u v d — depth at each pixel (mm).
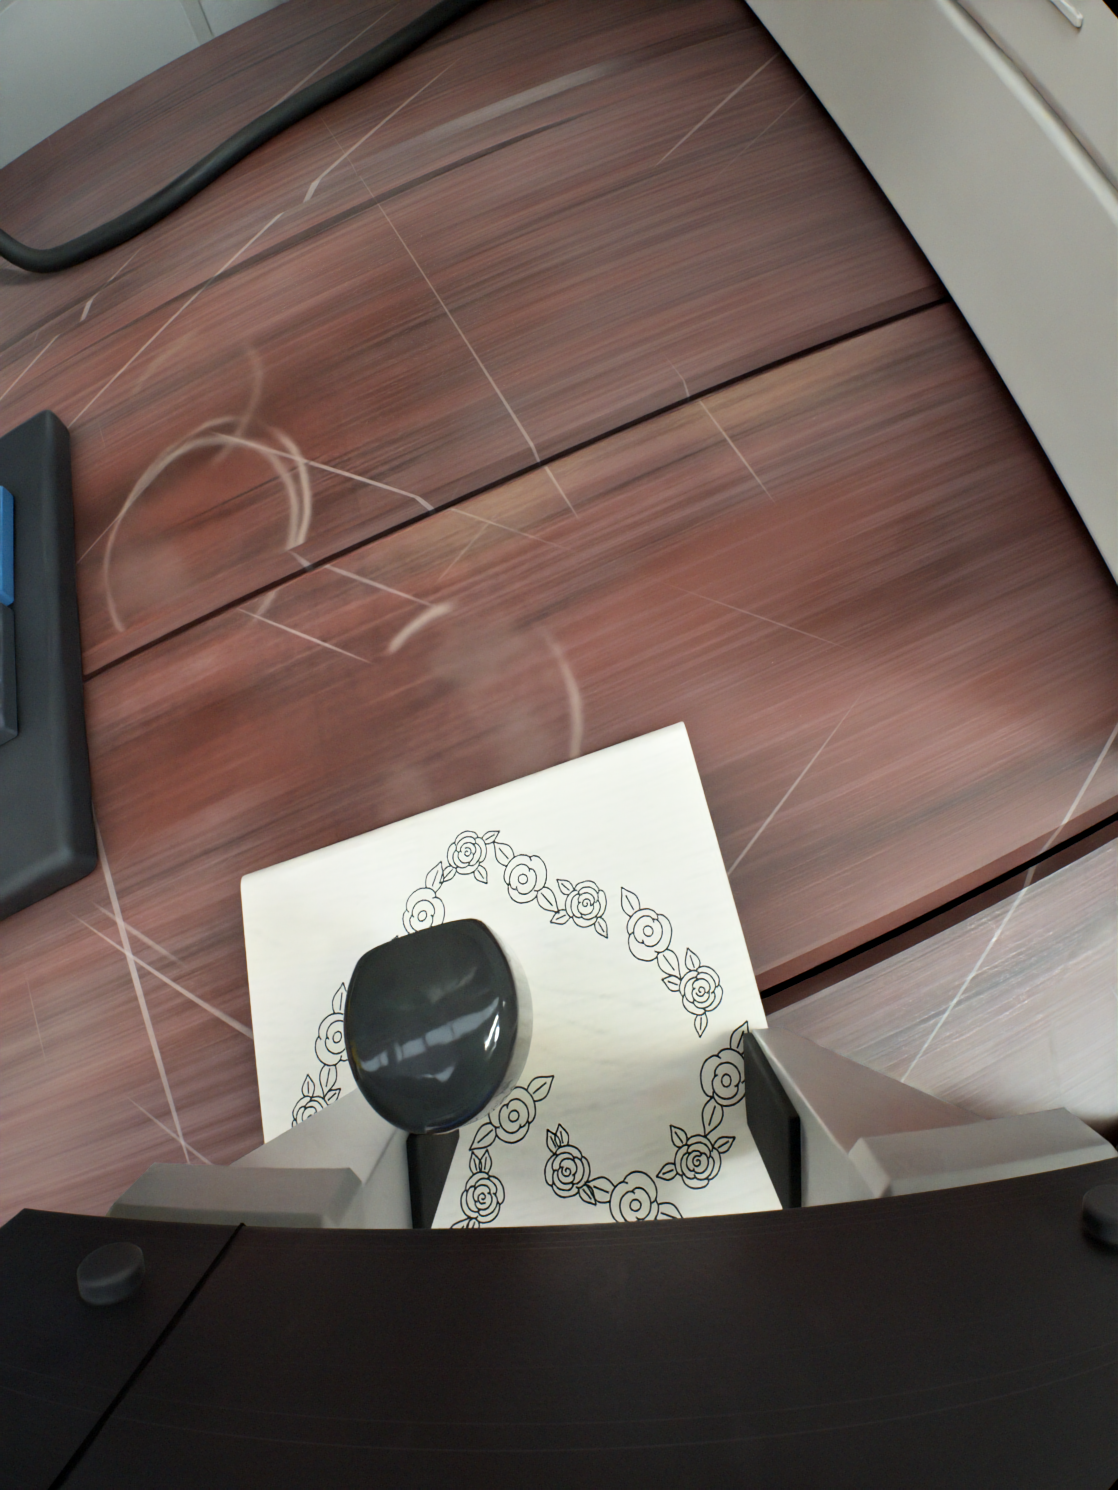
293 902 159
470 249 235
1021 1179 63
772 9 236
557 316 222
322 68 280
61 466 223
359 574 205
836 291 212
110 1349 51
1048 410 176
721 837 171
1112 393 153
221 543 214
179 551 216
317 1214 75
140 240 263
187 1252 63
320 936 156
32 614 200
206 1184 81
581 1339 52
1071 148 141
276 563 210
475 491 212
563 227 233
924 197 196
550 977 148
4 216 288
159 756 197
